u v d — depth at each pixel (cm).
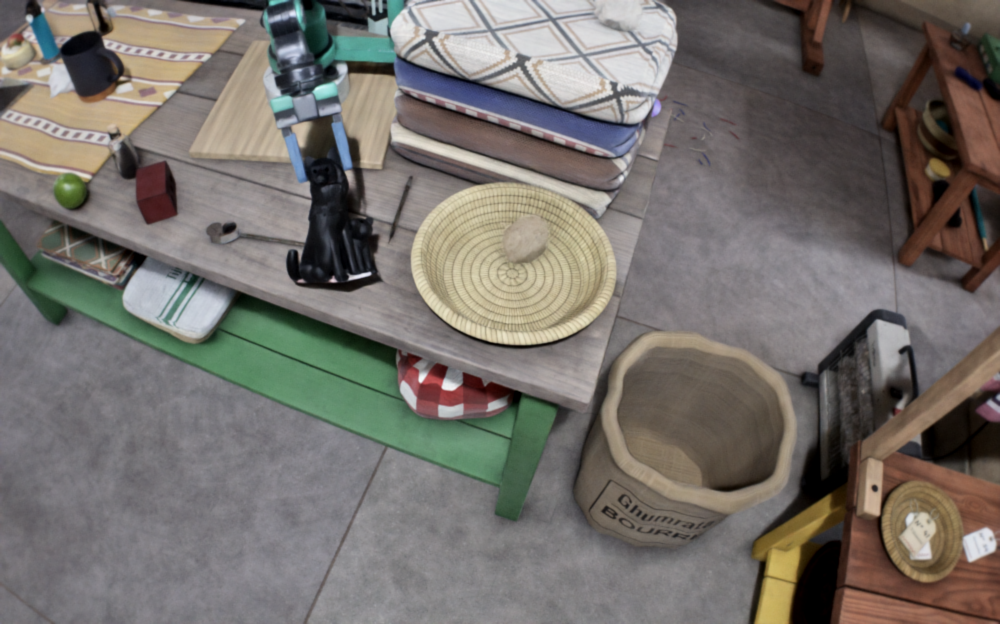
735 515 142.2
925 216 187.3
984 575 83.7
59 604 117.5
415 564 132.5
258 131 98.9
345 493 140.2
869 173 216.2
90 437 141.4
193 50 113.9
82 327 158.8
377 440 127.5
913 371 123.7
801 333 172.8
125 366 153.4
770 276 183.7
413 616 126.0
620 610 129.0
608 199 90.0
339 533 134.9
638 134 85.5
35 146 97.4
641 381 131.8
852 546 87.2
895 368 129.2
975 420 138.0
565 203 88.5
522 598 129.7
